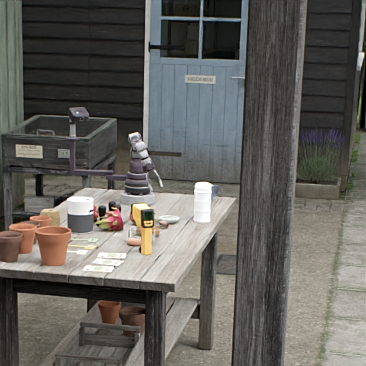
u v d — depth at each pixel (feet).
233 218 26.482
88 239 13.553
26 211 23.691
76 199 13.853
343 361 16.353
